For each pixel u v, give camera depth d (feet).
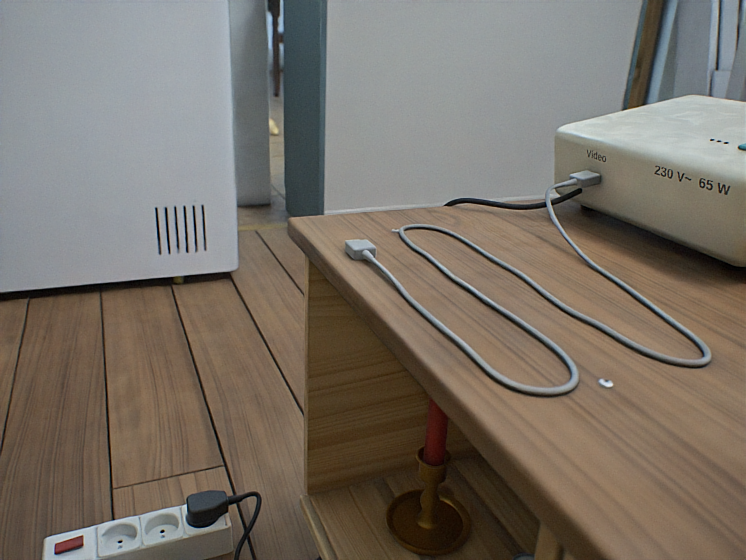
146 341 4.107
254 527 2.662
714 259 1.818
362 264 1.672
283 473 2.980
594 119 2.183
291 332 4.300
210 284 4.997
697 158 1.700
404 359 1.293
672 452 0.982
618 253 1.834
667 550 0.797
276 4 15.471
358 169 5.933
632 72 6.640
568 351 1.271
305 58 5.761
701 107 2.150
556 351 1.254
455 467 2.593
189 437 3.204
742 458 0.975
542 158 6.662
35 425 3.247
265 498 2.823
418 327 1.344
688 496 0.891
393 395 2.368
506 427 1.024
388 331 1.356
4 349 3.942
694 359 1.262
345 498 2.389
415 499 2.374
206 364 3.868
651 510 0.862
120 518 2.681
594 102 6.648
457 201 2.203
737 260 1.638
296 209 6.578
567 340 1.315
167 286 4.929
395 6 5.507
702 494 0.896
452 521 2.275
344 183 5.932
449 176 6.324
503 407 1.077
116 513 2.706
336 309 2.140
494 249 1.824
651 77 9.106
